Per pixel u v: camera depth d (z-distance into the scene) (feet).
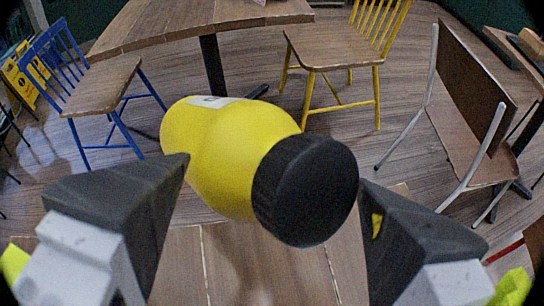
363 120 4.709
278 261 0.949
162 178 0.242
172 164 0.285
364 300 0.827
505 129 1.403
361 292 0.848
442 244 0.175
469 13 7.250
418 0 9.217
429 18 7.939
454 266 0.168
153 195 0.216
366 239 0.286
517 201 3.351
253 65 5.854
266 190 0.275
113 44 2.147
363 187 0.324
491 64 6.220
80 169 4.287
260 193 0.280
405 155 4.194
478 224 3.257
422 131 4.504
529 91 5.481
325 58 3.414
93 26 6.557
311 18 2.233
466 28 7.830
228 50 6.330
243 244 0.996
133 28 2.319
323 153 0.278
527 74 1.907
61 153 4.571
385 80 5.430
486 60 6.344
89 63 2.150
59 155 4.539
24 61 2.310
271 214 0.266
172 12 2.447
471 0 6.821
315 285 0.883
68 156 4.507
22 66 2.278
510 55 2.133
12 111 5.300
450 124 2.636
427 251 0.170
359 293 0.847
